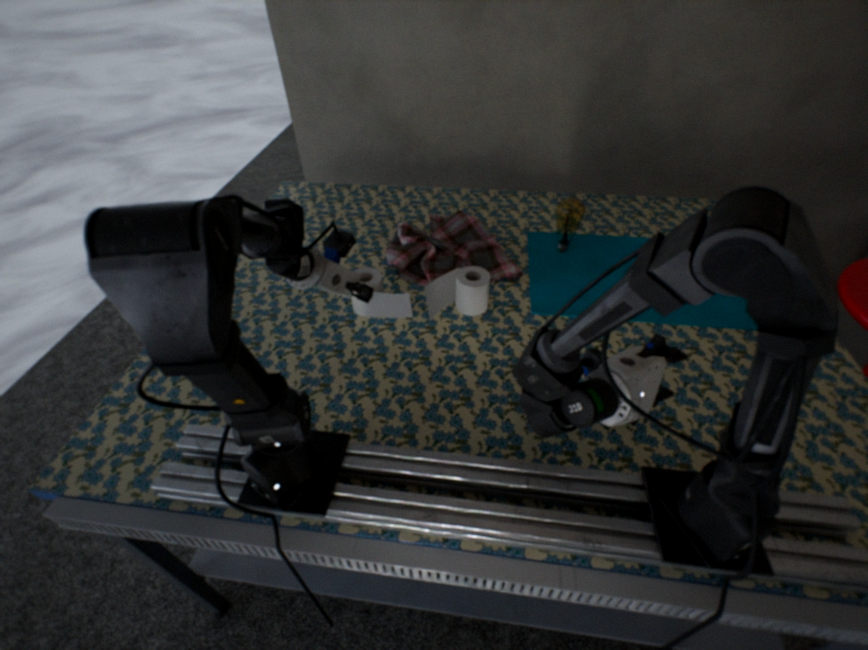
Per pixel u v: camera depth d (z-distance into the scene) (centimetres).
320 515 58.5
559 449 69.8
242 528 62.3
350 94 137.0
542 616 97.2
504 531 57.0
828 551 54.3
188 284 31.4
